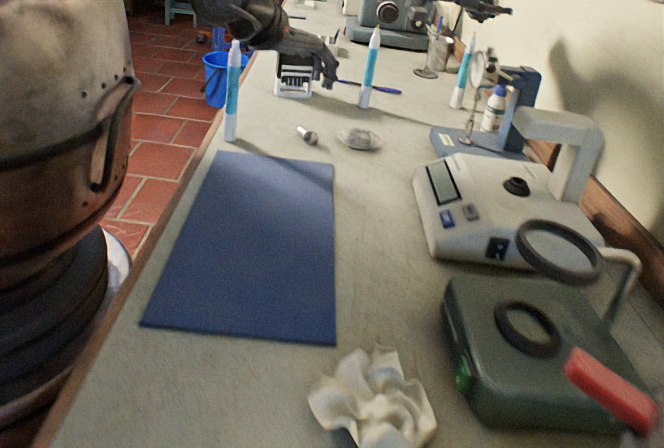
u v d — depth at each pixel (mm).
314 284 420
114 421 292
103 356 331
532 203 499
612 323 351
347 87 920
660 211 489
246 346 356
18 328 567
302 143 677
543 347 335
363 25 1266
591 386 172
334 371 346
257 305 389
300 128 690
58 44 458
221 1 445
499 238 455
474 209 479
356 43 1245
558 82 730
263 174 579
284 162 613
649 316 442
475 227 460
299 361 350
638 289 476
